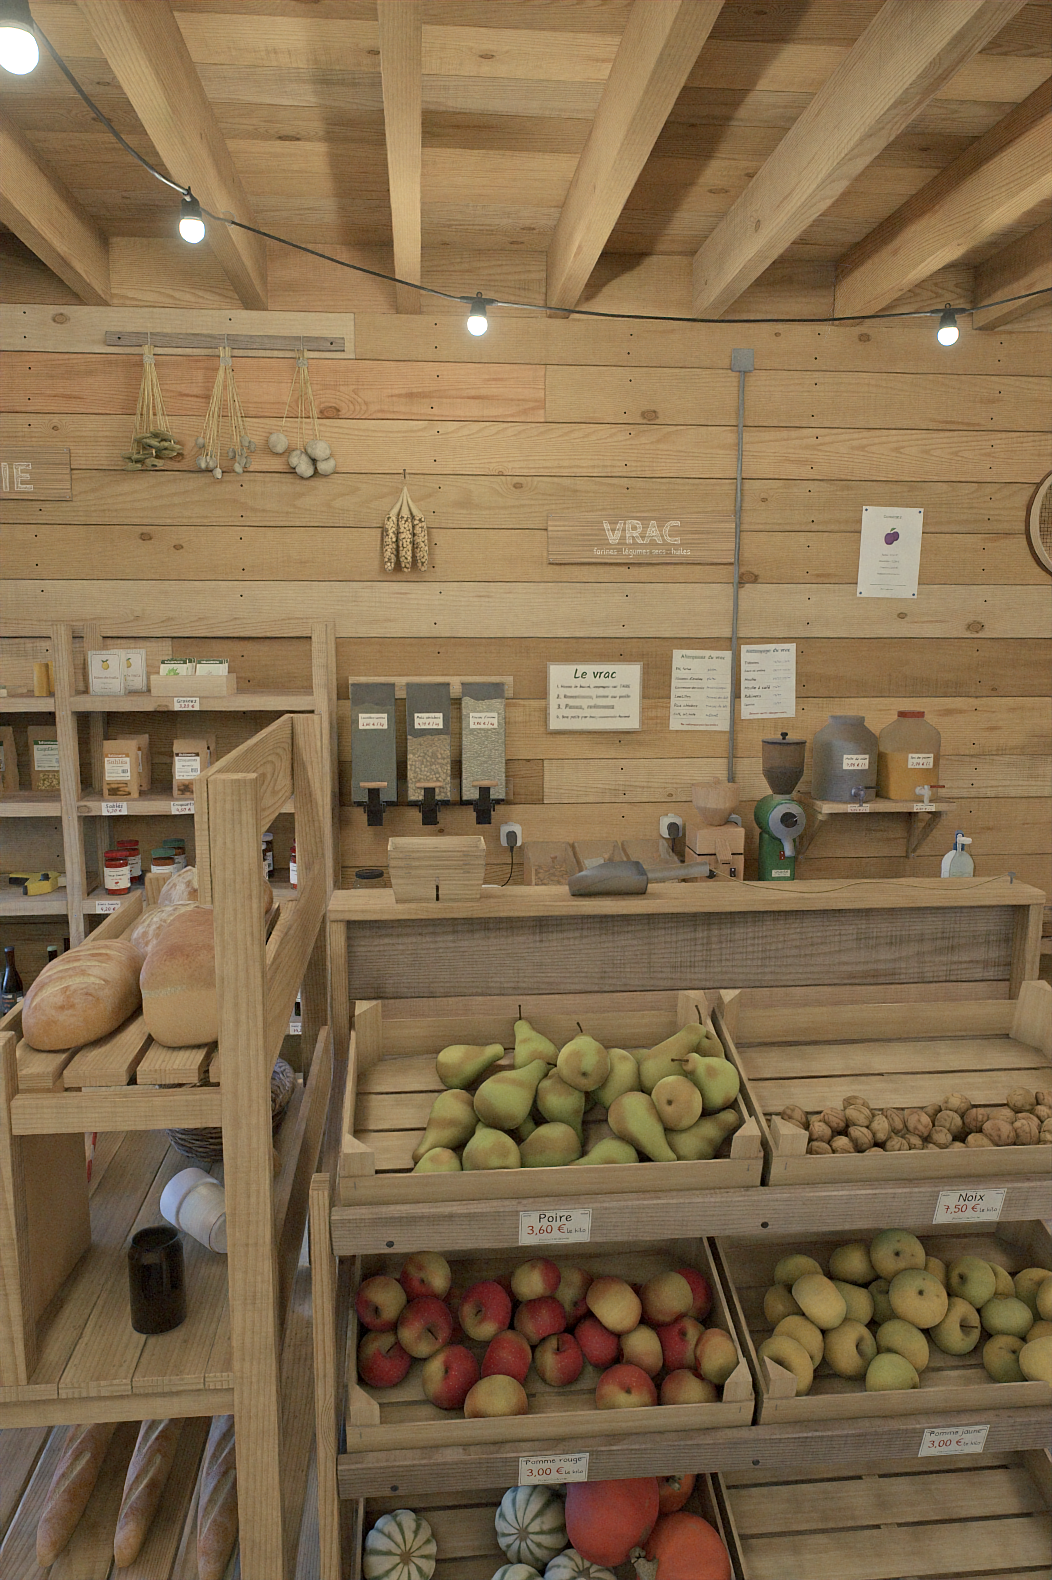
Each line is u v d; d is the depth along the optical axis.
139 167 2.844
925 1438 1.397
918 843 3.802
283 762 1.854
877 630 3.760
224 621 3.519
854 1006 1.610
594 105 2.499
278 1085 1.974
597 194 2.515
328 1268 1.282
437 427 3.521
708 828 3.537
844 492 3.678
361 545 3.553
